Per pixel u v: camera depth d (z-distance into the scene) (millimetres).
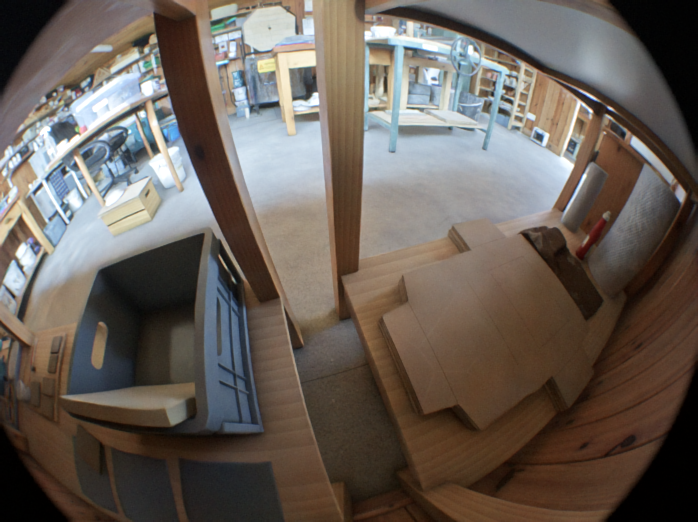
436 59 1600
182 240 318
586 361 284
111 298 305
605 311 382
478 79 2538
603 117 323
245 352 343
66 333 330
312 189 1233
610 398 143
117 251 999
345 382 594
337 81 233
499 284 457
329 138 293
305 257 907
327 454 457
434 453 278
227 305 347
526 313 399
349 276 540
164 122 1328
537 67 240
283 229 1022
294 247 945
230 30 1874
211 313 249
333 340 681
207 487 196
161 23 82
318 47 211
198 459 229
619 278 357
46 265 974
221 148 209
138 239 1054
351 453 457
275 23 1914
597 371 280
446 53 1004
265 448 258
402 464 424
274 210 1121
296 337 603
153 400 157
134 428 131
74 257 1003
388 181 1271
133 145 2045
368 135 1813
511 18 95
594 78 101
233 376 275
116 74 1542
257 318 411
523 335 367
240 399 267
